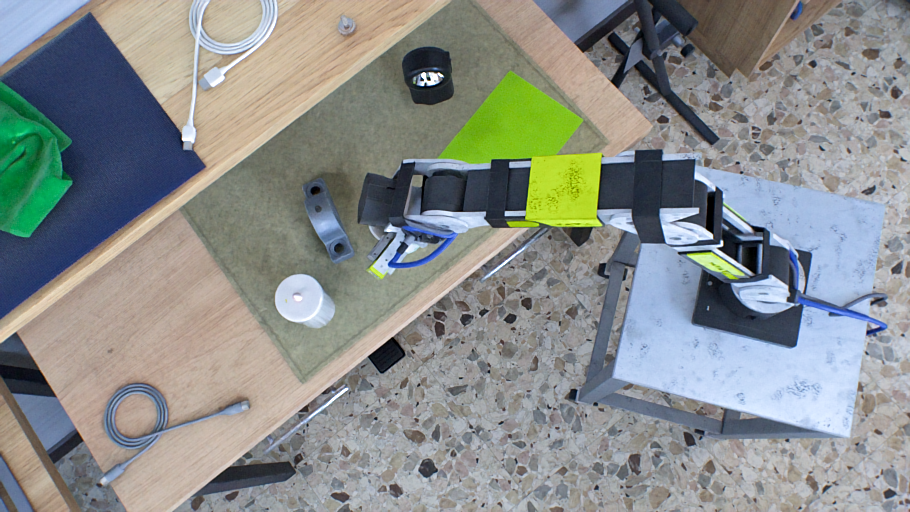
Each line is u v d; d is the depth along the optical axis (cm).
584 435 180.9
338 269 119.3
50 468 118.2
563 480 179.1
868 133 190.8
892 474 172.1
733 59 190.6
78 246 80.2
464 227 83.9
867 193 187.3
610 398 162.5
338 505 183.1
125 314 121.6
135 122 84.0
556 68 123.7
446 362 188.4
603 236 191.7
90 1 88.5
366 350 116.1
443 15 127.8
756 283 94.1
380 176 89.1
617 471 178.3
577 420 181.9
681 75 199.5
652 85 199.7
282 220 122.2
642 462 178.2
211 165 82.0
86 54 86.6
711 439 177.8
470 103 123.6
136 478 115.2
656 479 177.0
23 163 81.5
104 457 116.5
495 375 186.4
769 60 197.9
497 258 193.2
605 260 190.2
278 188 123.7
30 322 122.9
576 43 196.6
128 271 123.2
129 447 116.0
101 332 121.3
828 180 189.0
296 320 108.2
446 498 180.9
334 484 184.4
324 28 84.5
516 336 188.1
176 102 84.2
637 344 110.1
